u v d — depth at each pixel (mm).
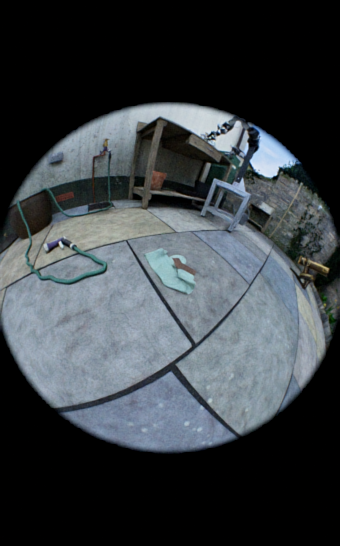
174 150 721
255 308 396
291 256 1888
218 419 114
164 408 138
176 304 338
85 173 563
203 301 366
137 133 440
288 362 218
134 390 162
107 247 438
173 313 321
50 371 104
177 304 339
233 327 318
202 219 1033
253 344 281
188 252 538
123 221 631
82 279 309
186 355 246
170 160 888
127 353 215
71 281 276
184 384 192
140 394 154
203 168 1101
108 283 327
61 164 324
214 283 436
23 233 287
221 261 561
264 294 479
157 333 267
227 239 830
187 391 177
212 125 475
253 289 479
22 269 223
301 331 347
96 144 375
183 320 308
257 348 271
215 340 280
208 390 179
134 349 226
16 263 217
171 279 392
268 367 217
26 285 200
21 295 169
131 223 628
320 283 1005
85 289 290
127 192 1008
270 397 128
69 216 561
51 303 218
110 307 279
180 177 1161
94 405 103
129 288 335
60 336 177
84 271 331
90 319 239
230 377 204
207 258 544
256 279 551
